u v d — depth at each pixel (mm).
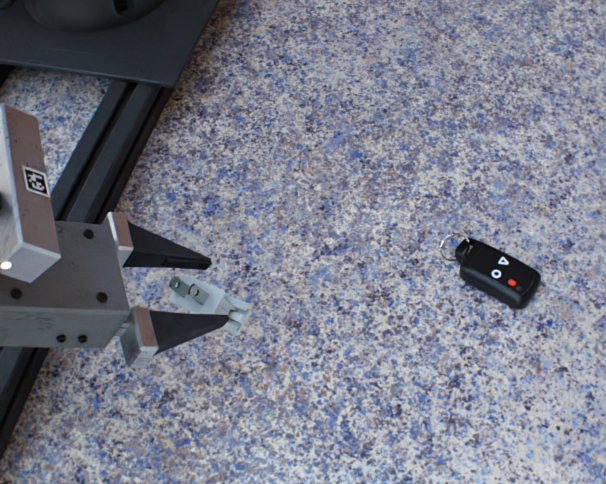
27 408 622
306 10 870
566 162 746
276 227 712
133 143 748
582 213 714
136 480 589
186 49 772
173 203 729
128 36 786
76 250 491
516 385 625
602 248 692
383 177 740
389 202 724
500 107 785
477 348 643
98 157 710
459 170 743
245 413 618
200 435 609
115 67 762
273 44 840
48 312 458
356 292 675
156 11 805
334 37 844
